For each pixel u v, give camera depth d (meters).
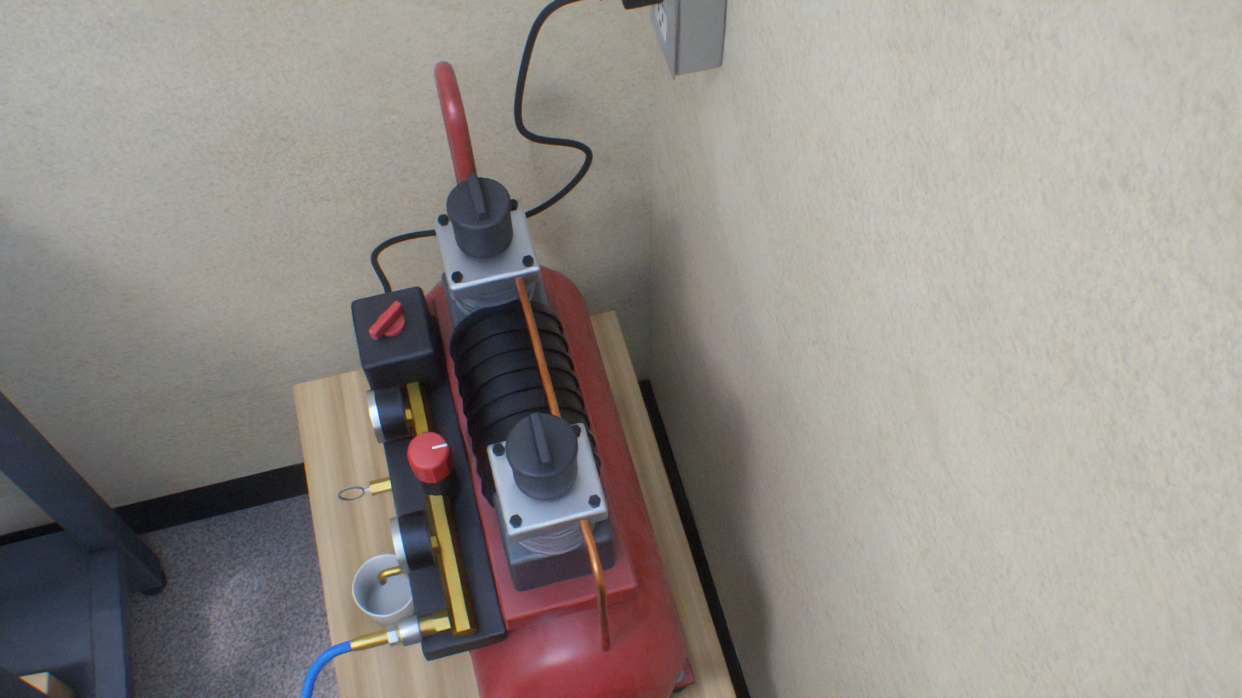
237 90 1.184
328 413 1.519
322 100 1.224
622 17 1.236
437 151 1.333
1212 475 0.463
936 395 0.724
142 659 1.795
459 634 1.059
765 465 1.228
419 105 1.266
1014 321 0.598
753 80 0.948
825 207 0.847
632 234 1.563
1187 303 0.453
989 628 0.727
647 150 1.427
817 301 0.918
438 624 1.057
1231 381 0.438
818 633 1.170
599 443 1.183
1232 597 0.469
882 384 0.815
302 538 1.886
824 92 0.793
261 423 1.715
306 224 1.379
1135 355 0.497
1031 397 0.600
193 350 1.526
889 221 0.733
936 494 0.763
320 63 1.182
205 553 1.875
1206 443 0.462
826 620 1.126
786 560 1.235
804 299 0.951
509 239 1.044
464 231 1.009
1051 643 0.644
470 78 1.253
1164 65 0.433
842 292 0.853
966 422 0.688
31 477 1.468
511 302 1.087
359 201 1.369
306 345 1.582
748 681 1.644
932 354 0.715
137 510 1.824
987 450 0.668
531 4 1.190
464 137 1.080
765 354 1.118
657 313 1.675
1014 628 0.689
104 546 1.665
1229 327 0.432
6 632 1.612
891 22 0.661
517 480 0.922
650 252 1.609
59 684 1.524
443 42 1.201
